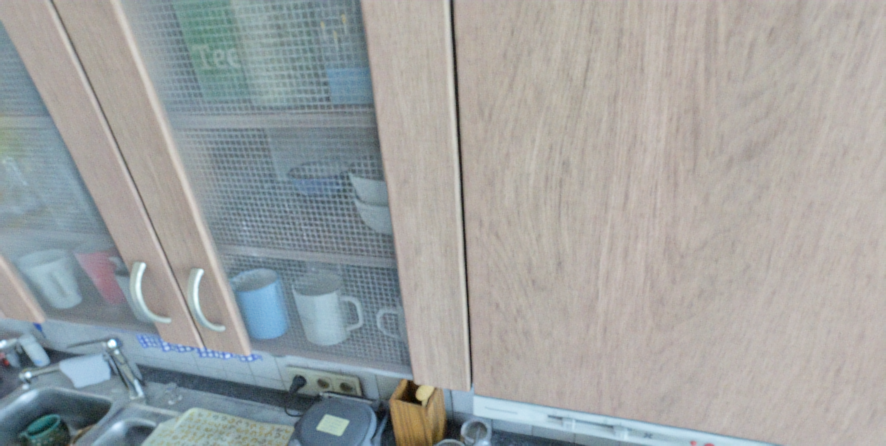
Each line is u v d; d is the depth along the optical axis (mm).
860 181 366
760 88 353
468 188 463
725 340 468
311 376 1219
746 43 341
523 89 401
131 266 678
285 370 1255
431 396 1006
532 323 525
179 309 698
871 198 369
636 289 467
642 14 350
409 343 597
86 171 604
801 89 346
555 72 387
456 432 1139
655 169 404
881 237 382
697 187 401
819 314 428
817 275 411
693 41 349
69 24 498
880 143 350
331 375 1193
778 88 350
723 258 426
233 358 1295
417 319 571
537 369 558
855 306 415
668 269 447
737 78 353
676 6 342
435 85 421
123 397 1330
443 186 470
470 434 1071
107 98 534
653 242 437
